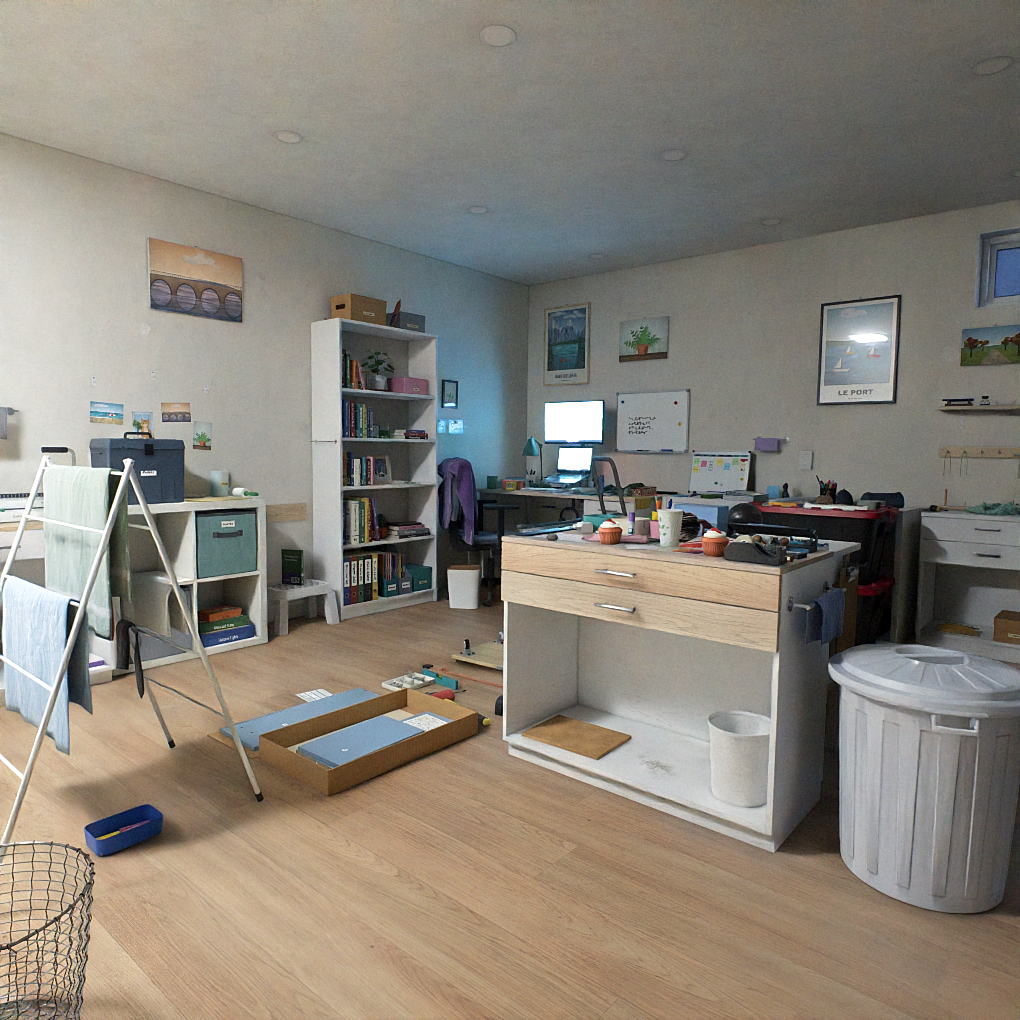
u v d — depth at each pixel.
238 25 2.303
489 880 1.741
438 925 1.575
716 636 1.895
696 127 2.990
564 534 2.427
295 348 4.290
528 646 2.490
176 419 3.774
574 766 2.282
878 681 1.674
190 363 3.813
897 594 3.827
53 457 3.349
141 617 1.985
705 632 1.914
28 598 1.884
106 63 2.543
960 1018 1.333
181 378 3.782
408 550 5.054
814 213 4.050
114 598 3.210
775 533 2.158
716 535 1.958
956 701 1.568
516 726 2.466
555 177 3.559
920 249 4.082
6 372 3.188
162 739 2.550
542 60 2.489
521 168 3.450
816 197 3.795
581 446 5.432
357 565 4.384
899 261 4.153
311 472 4.429
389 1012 1.331
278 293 4.182
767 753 1.948
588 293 5.544
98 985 1.389
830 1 2.144
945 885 1.627
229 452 4.012
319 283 4.389
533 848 1.883
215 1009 1.333
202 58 2.502
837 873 1.787
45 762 2.355
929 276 4.060
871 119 2.900
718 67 2.521
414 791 2.187
